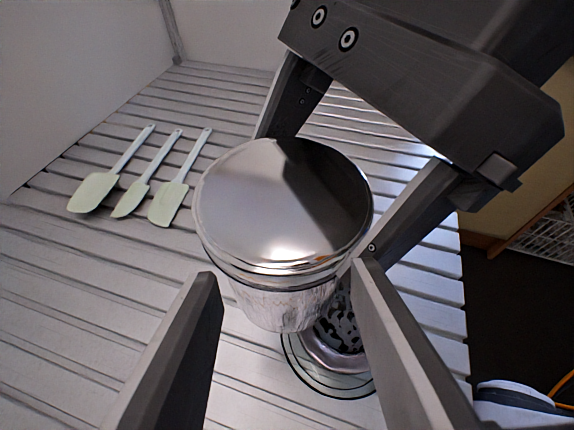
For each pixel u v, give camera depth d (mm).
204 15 699
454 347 321
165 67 764
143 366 60
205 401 76
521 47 70
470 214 1117
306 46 111
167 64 768
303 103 155
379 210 450
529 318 1112
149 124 596
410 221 91
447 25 75
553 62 83
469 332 1082
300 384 301
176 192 469
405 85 80
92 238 423
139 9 643
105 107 618
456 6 74
